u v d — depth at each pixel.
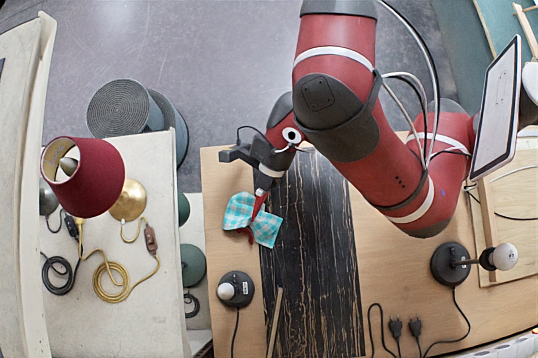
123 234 0.967
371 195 0.607
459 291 1.066
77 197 0.684
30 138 0.363
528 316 1.042
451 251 1.063
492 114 0.686
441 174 0.740
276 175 0.994
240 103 2.039
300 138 0.915
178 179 1.959
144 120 1.569
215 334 1.048
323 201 1.119
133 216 0.966
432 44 2.116
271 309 1.059
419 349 1.019
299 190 1.126
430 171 0.741
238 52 2.101
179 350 0.907
